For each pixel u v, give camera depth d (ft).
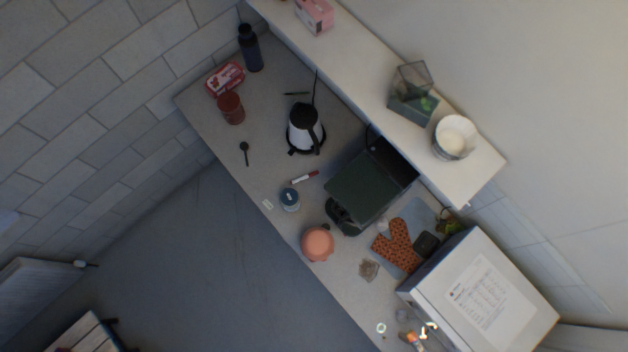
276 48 6.073
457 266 4.160
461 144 3.307
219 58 5.928
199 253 8.008
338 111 5.722
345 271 5.011
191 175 8.390
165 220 8.225
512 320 3.964
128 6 3.975
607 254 2.982
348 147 5.545
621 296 3.137
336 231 5.174
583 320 4.021
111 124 5.271
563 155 2.746
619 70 1.904
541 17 2.130
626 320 3.274
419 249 4.966
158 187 7.719
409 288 4.259
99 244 7.672
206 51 5.573
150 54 4.804
